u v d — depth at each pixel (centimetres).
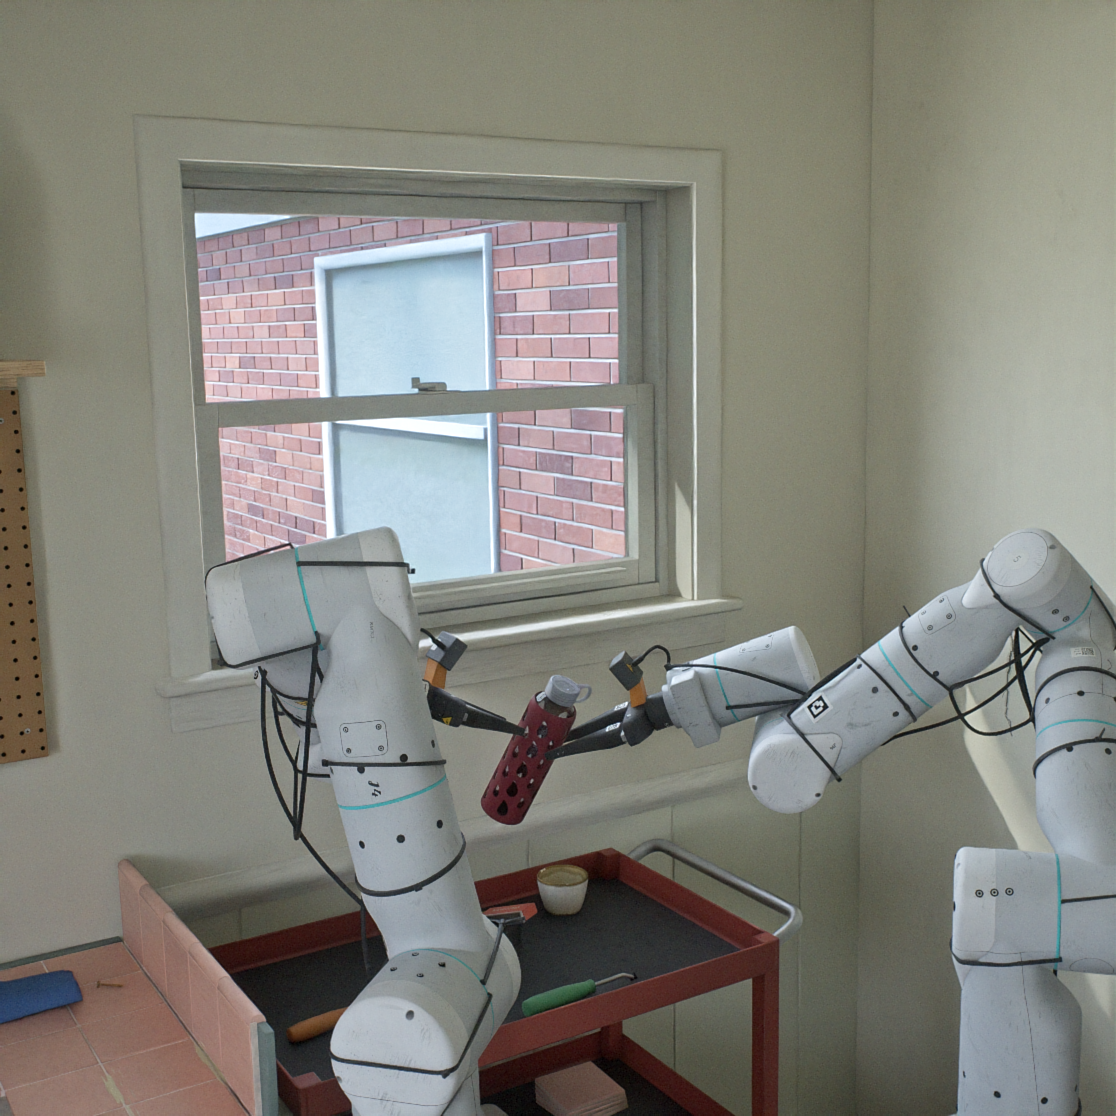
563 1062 239.6
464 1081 122.1
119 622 196.2
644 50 228.7
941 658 168.3
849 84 252.2
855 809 277.0
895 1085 277.6
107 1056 168.1
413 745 126.2
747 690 184.9
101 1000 182.4
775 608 259.6
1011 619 165.7
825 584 265.3
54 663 192.3
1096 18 214.1
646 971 202.3
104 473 192.4
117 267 189.7
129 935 196.4
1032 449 232.9
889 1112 279.9
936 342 248.3
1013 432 235.9
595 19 223.2
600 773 243.5
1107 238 216.5
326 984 200.3
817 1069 281.2
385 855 126.0
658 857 252.3
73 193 185.4
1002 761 245.4
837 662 269.7
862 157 256.1
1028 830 242.1
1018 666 167.5
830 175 252.7
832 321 257.5
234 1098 158.6
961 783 254.2
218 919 209.5
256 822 211.0
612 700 242.8
